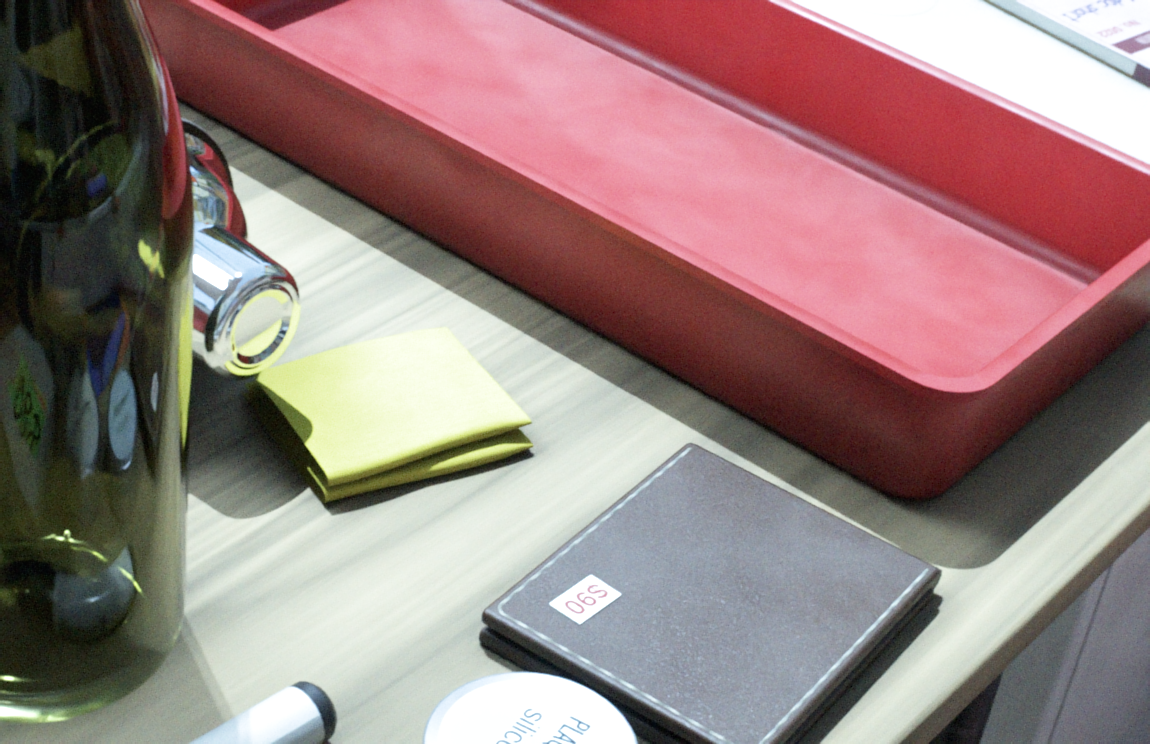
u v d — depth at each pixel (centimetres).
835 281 77.6
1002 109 79.9
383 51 87.2
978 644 63.3
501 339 72.6
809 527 64.6
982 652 63.0
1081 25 100.1
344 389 67.4
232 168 79.2
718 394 70.8
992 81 96.0
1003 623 64.2
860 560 63.7
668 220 79.5
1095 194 78.7
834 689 59.8
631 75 88.2
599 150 82.9
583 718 55.7
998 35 99.9
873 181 83.7
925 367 73.9
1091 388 74.7
